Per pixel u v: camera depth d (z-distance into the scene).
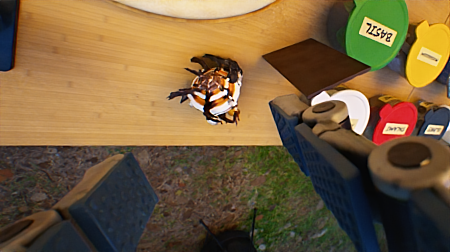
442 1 0.421
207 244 1.381
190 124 0.278
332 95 0.300
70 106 0.215
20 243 0.052
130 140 0.252
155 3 0.195
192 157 1.218
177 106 0.262
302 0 0.287
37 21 0.184
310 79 0.221
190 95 0.223
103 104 0.227
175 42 0.237
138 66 0.229
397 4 0.294
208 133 0.295
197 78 0.229
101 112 0.229
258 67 0.293
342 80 0.211
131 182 0.086
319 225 2.114
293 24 0.293
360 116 0.346
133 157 0.092
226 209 1.477
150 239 1.288
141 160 1.091
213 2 0.217
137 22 0.215
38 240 0.051
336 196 0.054
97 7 0.198
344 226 0.057
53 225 0.056
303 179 1.743
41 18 0.184
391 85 0.444
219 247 1.363
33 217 0.060
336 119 0.074
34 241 0.053
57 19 0.189
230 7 0.226
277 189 1.642
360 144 0.057
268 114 0.329
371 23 0.284
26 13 0.179
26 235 0.053
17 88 0.193
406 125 0.423
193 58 0.243
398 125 0.409
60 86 0.206
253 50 0.281
